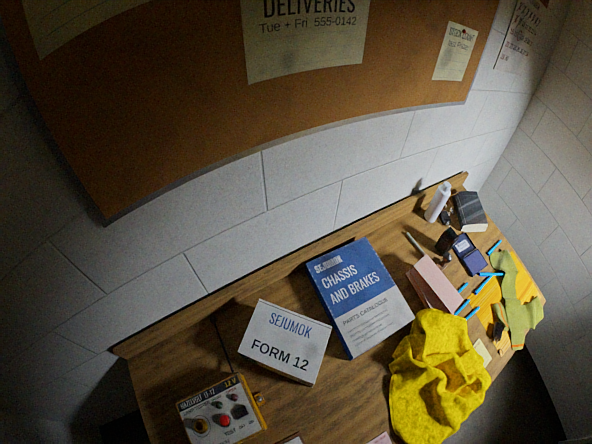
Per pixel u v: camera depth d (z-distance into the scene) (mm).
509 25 364
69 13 101
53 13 87
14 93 117
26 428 511
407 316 683
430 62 395
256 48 260
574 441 869
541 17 338
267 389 631
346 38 298
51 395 569
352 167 591
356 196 699
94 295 434
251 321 634
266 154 438
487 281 776
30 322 346
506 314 722
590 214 680
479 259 813
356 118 447
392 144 593
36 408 558
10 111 126
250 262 676
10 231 217
